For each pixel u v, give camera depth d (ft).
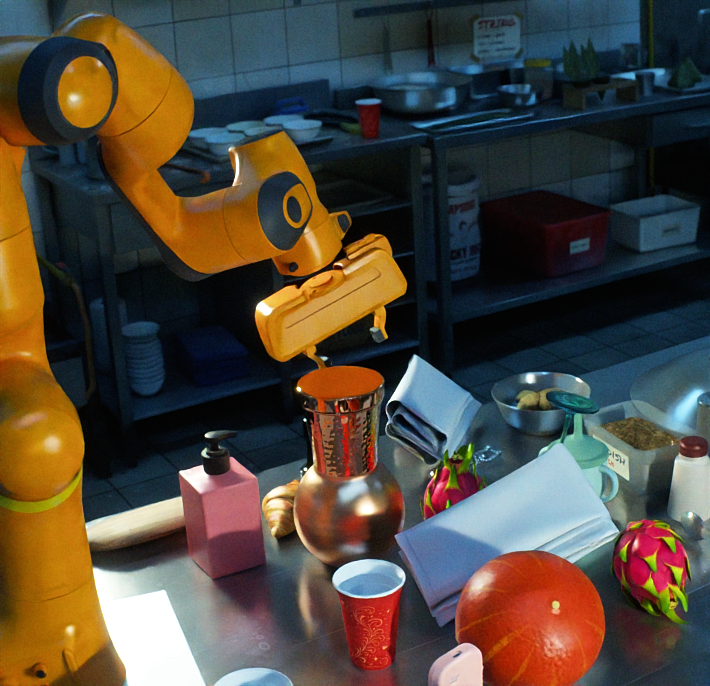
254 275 13.311
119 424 12.423
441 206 13.424
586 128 15.492
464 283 14.901
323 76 14.551
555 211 15.123
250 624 5.055
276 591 5.278
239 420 13.451
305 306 5.469
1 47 3.933
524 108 14.279
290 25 14.157
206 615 5.130
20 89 3.816
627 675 4.581
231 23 13.797
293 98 13.957
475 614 4.368
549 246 14.701
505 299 14.319
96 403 12.053
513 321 15.719
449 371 14.104
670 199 16.318
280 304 5.400
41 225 13.385
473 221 14.687
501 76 15.231
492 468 6.208
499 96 15.066
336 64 14.588
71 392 11.883
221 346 13.052
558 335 15.204
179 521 5.683
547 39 15.962
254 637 4.967
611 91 15.107
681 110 14.686
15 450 3.895
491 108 14.404
